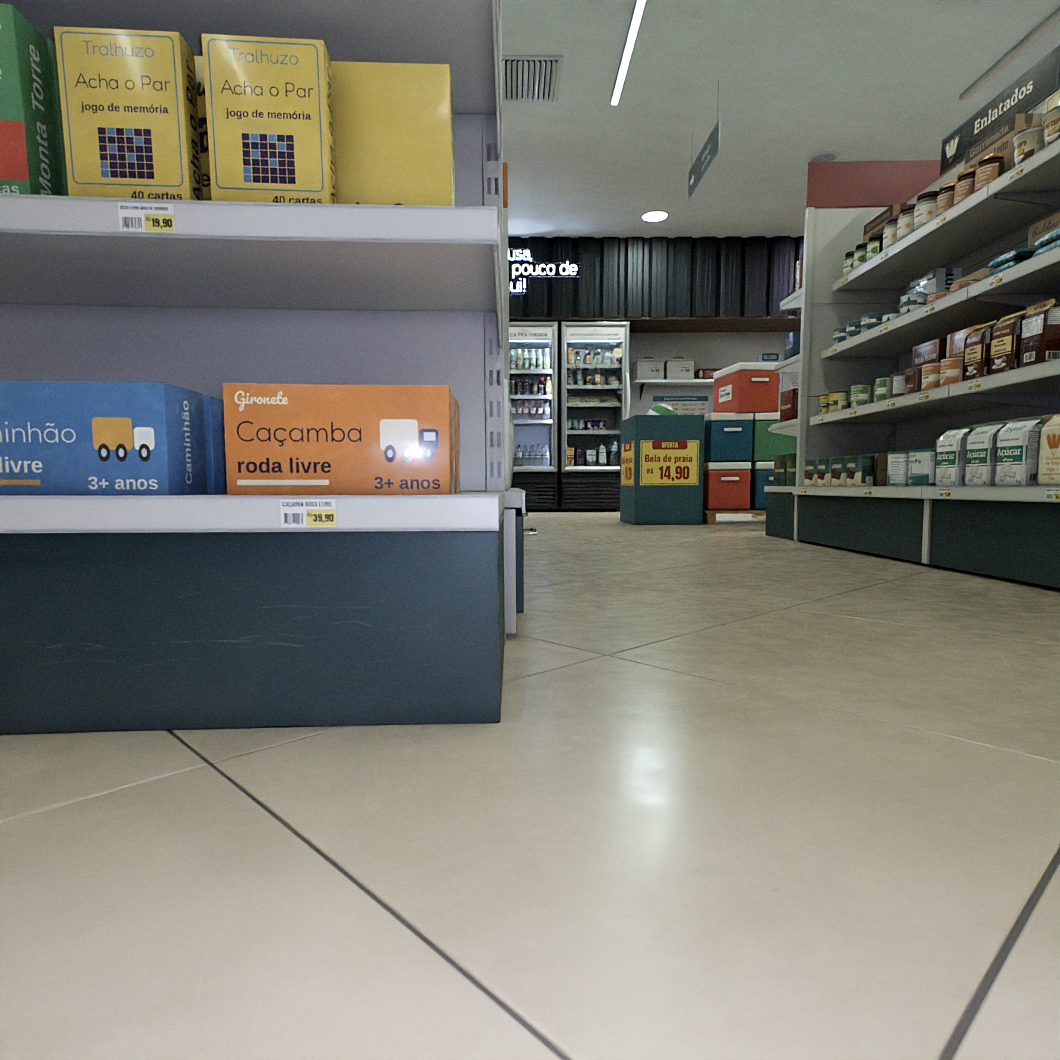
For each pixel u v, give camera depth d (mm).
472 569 764
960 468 2081
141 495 740
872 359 3176
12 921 441
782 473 3532
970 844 525
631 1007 362
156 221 761
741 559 2480
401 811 573
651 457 4596
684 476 4623
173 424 748
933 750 705
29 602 754
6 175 775
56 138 836
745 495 4662
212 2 856
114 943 417
